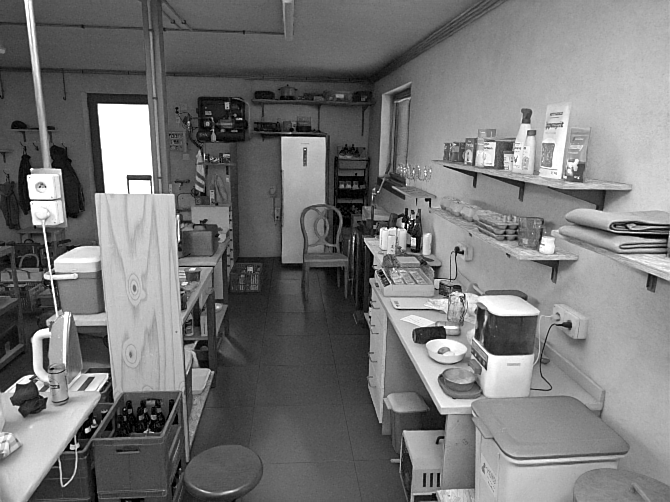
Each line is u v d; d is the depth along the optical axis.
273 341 4.381
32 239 7.007
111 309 2.371
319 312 5.121
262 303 5.359
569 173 1.694
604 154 1.767
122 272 2.333
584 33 1.887
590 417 1.555
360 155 6.800
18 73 6.523
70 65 6.217
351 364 3.969
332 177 7.185
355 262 5.440
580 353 1.914
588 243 1.345
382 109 6.074
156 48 3.057
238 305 5.282
